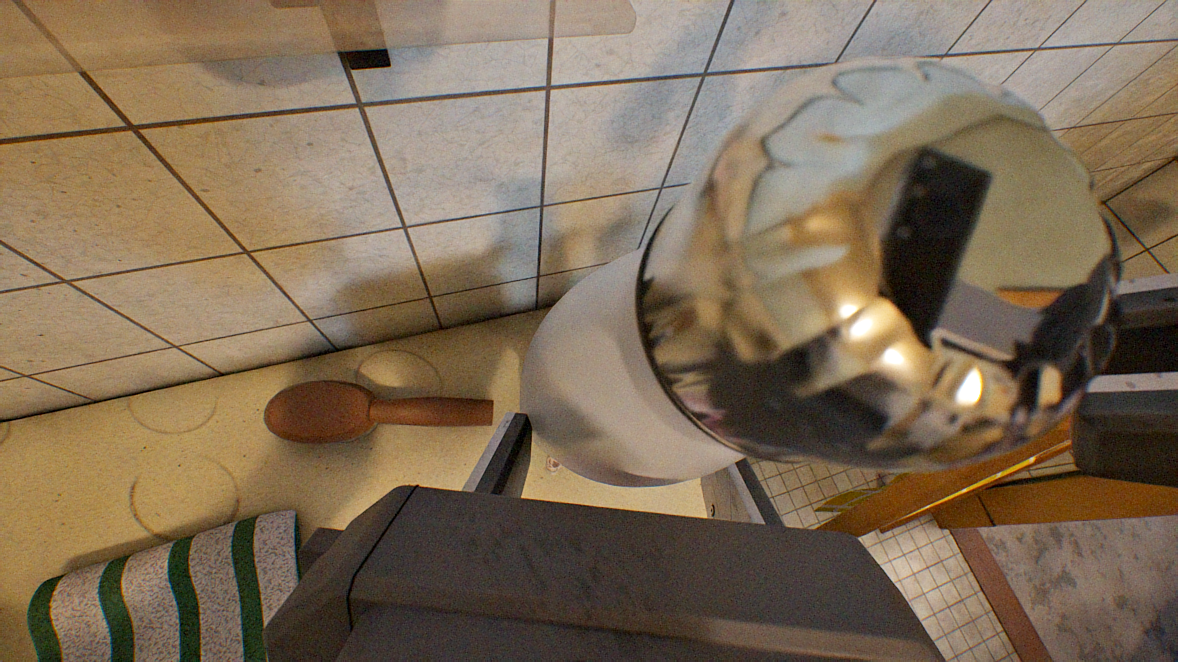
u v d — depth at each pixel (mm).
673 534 84
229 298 359
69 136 220
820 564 80
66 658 325
